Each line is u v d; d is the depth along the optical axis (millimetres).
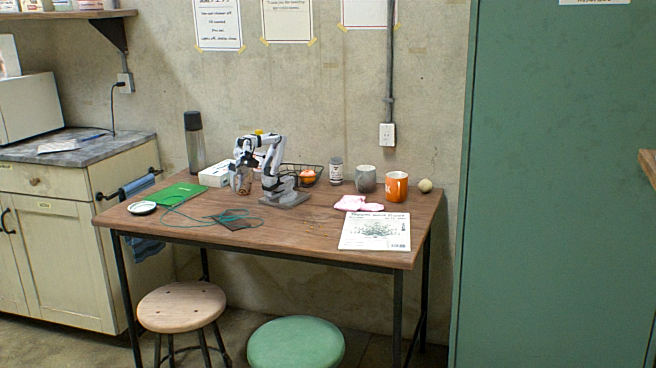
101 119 2498
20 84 2270
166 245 2578
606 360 1551
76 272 2260
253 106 2212
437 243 2148
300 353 1581
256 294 2549
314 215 1830
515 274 1553
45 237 2249
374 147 2097
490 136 1442
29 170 2134
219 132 2309
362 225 1729
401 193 1908
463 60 1876
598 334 1532
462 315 1656
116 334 2303
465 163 1490
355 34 1971
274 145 1876
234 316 2548
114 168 2193
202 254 2473
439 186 2063
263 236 1685
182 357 2272
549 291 1536
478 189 1503
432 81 1936
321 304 2442
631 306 1473
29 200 2193
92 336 2430
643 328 1483
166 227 1770
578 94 1336
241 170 1756
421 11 1867
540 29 1314
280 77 2128
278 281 2479
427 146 2025
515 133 1418
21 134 2297
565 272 1502
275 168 1849
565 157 1397
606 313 1503
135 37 2286
